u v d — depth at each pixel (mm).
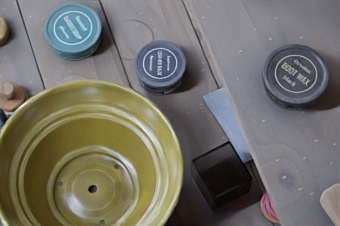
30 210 1401
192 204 1477
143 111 1431
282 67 1059
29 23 1625
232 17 1124
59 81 1575
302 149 1048
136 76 1577
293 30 1115
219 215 1469
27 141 1437
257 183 1496
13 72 1584
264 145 1051
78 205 1467
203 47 1600
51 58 1594
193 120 1540
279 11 1126
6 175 1402
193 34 1611
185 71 1580
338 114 1066
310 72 1056
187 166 1505
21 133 1430
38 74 1581
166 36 1610
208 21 1122
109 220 1462
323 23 1118
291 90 1046
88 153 1509
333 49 1103
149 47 1546
